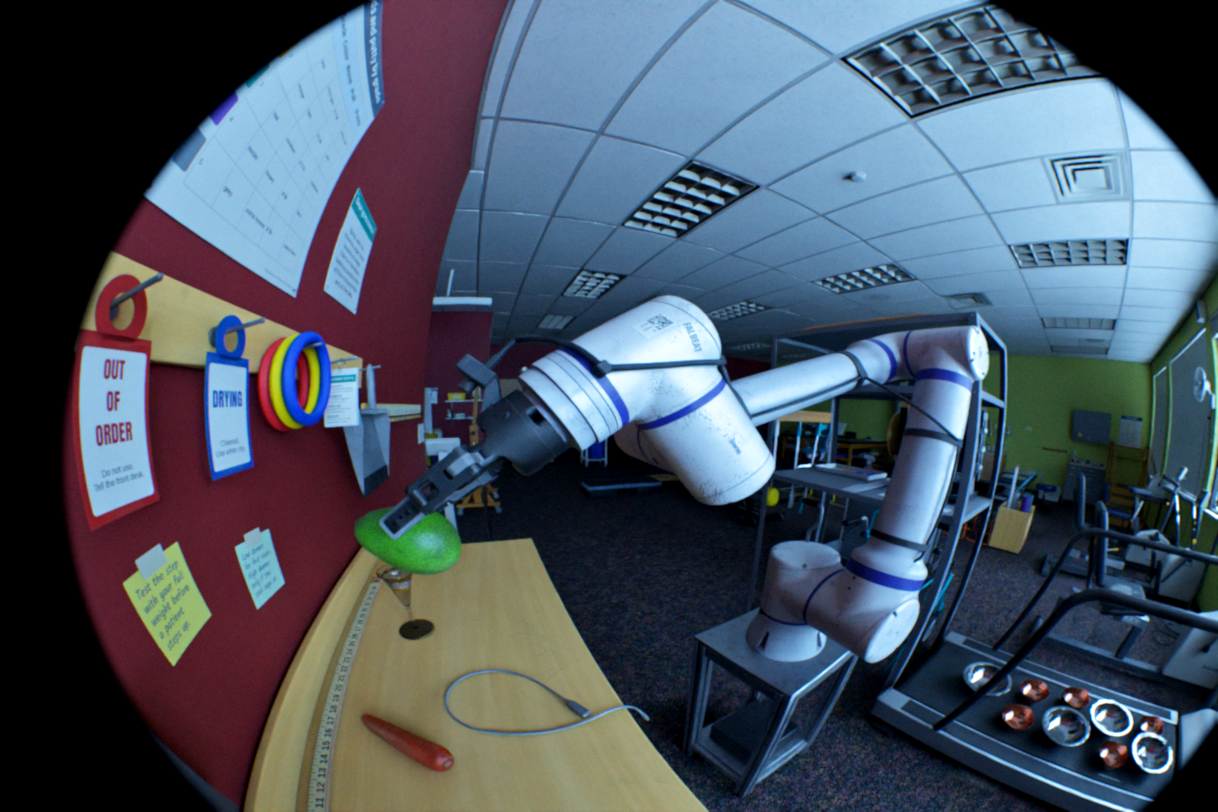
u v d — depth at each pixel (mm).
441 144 704
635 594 2207
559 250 3085
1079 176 562
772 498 1902
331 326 485
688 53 634
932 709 846
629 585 2330
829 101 869
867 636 491
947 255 2315
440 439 1866
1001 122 542
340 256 422
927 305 3831
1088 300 1918
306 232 267
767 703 1202
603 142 1381
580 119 1128
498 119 998
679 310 295
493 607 616
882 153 1211
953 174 1176
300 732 156
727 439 329
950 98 561
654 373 290
